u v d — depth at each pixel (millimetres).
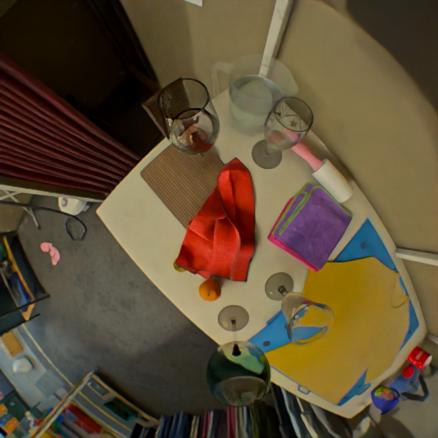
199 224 317
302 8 143
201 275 363
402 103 150
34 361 1207
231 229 341
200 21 297
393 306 354
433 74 78
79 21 505
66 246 1263
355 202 369
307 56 222
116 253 1261
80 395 1198
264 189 370
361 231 362
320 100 285
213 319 362
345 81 207
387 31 88
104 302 1248
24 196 1167
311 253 348
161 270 365
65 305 1245
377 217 367
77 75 865
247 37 270
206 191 366
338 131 309
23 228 1268
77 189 839
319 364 347
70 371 1214
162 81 890
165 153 368
